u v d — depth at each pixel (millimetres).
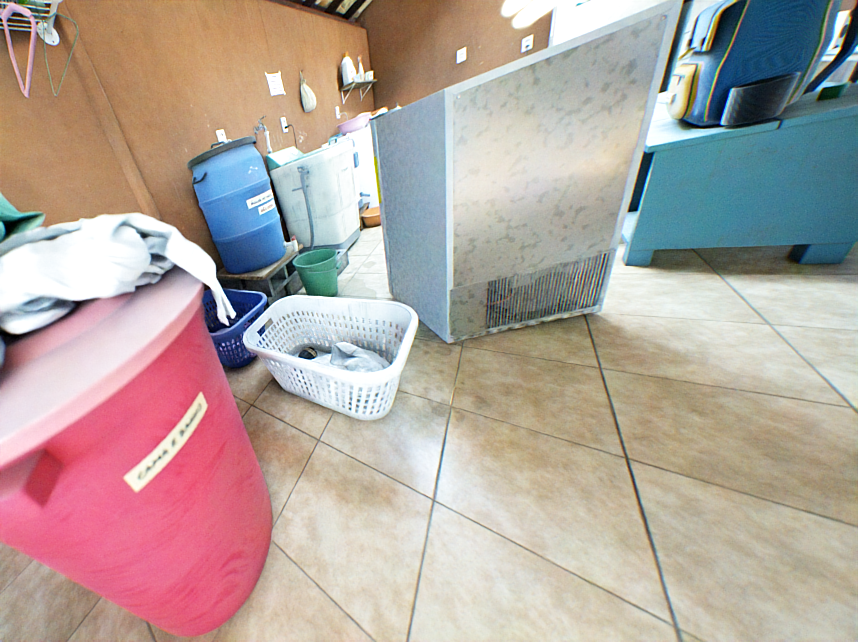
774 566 404
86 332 345
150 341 292
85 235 371
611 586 436
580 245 782
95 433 283
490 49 2882
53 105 1132
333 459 758
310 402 957
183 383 381
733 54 739
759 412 552
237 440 528
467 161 709
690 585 413
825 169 705
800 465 477
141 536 365
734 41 733
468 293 870
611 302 897
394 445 736
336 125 2997
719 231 849
